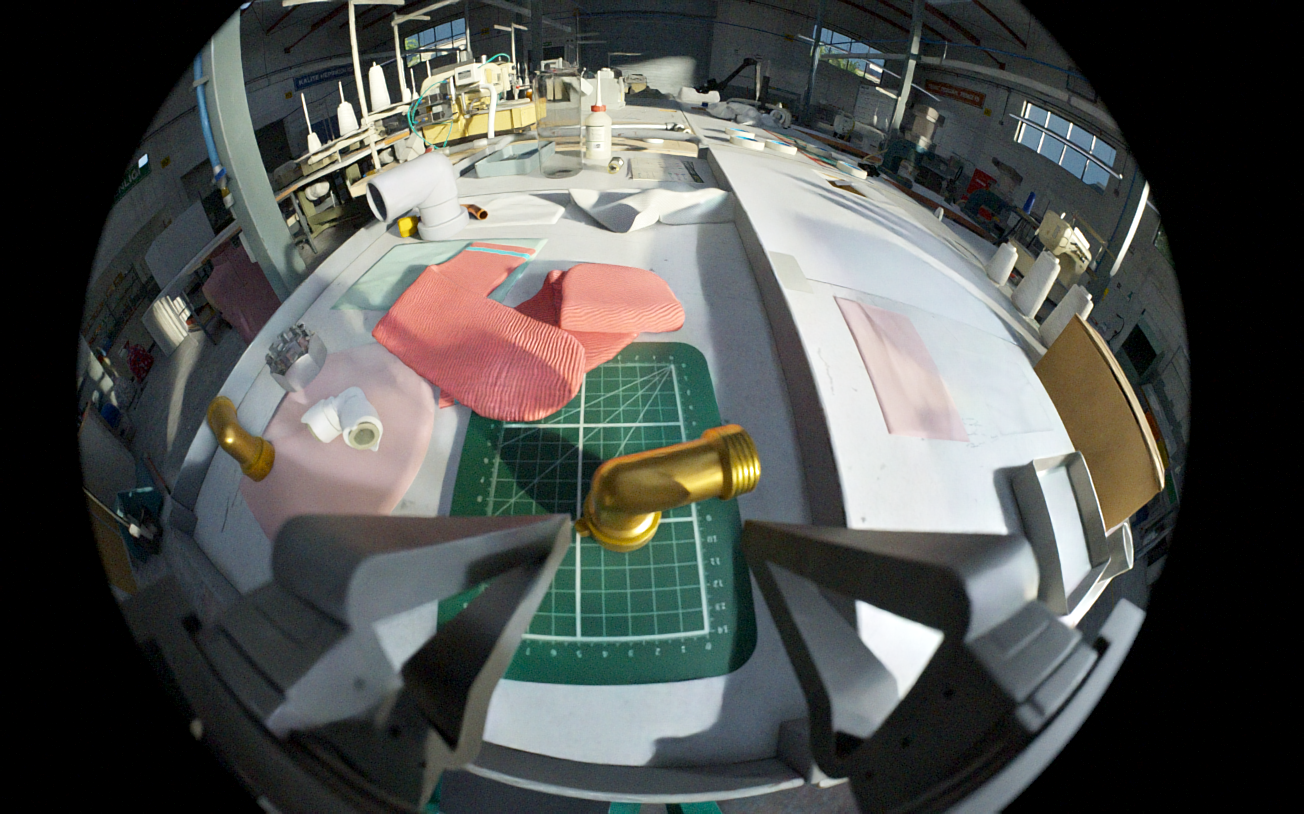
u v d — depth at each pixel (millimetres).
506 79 732
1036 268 318
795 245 366
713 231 317
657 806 401
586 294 206
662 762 77
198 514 96
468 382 174
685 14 4151
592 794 53
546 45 4963
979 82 2057
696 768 72
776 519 143
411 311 212
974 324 314
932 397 225
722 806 388
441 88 637
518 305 224
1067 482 155
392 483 143
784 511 145
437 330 204
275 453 142
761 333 220
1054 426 209
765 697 93
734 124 1296
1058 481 159
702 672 100
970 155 3409
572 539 133
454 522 57
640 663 102
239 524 107
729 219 336
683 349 203
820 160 888
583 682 97
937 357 260
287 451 145
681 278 256
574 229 307
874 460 189
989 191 919
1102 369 133
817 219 443
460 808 238
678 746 81
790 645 57
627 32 4728
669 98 2453
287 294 498
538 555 75
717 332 218
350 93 4322
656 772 70
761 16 3913
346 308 233
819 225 426
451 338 198
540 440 161
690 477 105
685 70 5481
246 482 125
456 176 459
